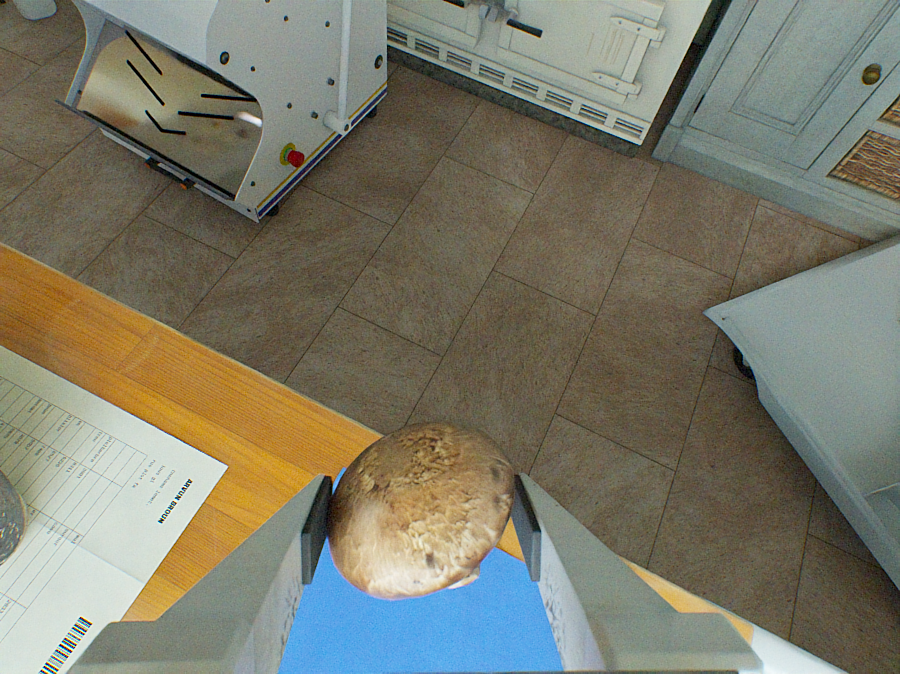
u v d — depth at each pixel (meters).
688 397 1.472
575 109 1.783
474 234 1.660
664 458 1.391
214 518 0.403
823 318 1.432
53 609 0.371
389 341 1.480
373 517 0.137
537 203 1.732
